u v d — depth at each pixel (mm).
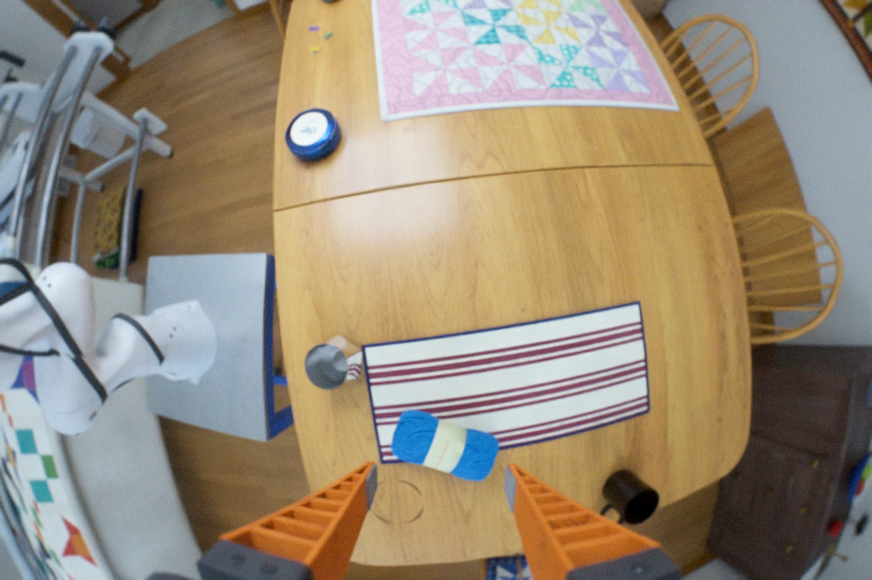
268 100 1477
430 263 567
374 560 500
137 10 1706
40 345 216
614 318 539
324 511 87
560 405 525
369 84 618
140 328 405
